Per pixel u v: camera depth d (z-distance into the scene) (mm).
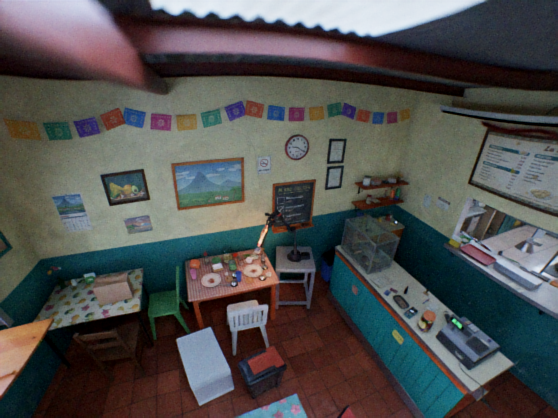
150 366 2516
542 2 579
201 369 2170
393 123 3342
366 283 2700
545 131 1996
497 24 697
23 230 2236
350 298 3063
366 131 3241
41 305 2321
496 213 5073
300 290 3760
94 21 338
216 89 2365
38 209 2204
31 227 2250
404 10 652
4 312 1841
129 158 2347
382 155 3532
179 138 2454
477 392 1779
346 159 3332
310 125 2918
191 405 2198
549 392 2295
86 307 2305
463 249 2921
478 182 2641
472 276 2843
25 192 2101
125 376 2385
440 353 1849
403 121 3390
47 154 2036
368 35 910
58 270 2548
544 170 2066
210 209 2949
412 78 2200
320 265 4117
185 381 2410
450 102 2799
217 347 2402
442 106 2669
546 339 2229
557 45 934
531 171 2149
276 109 2660
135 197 2542
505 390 2380
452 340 1838
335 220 3769
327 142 3107
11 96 1790
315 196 3425
